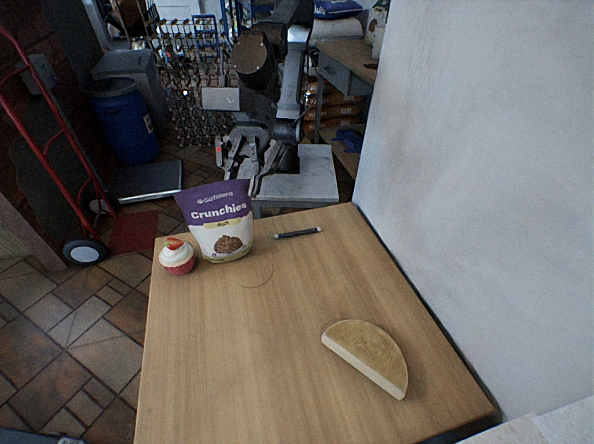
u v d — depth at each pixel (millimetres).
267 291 535
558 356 315
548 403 337
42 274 1514
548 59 273
